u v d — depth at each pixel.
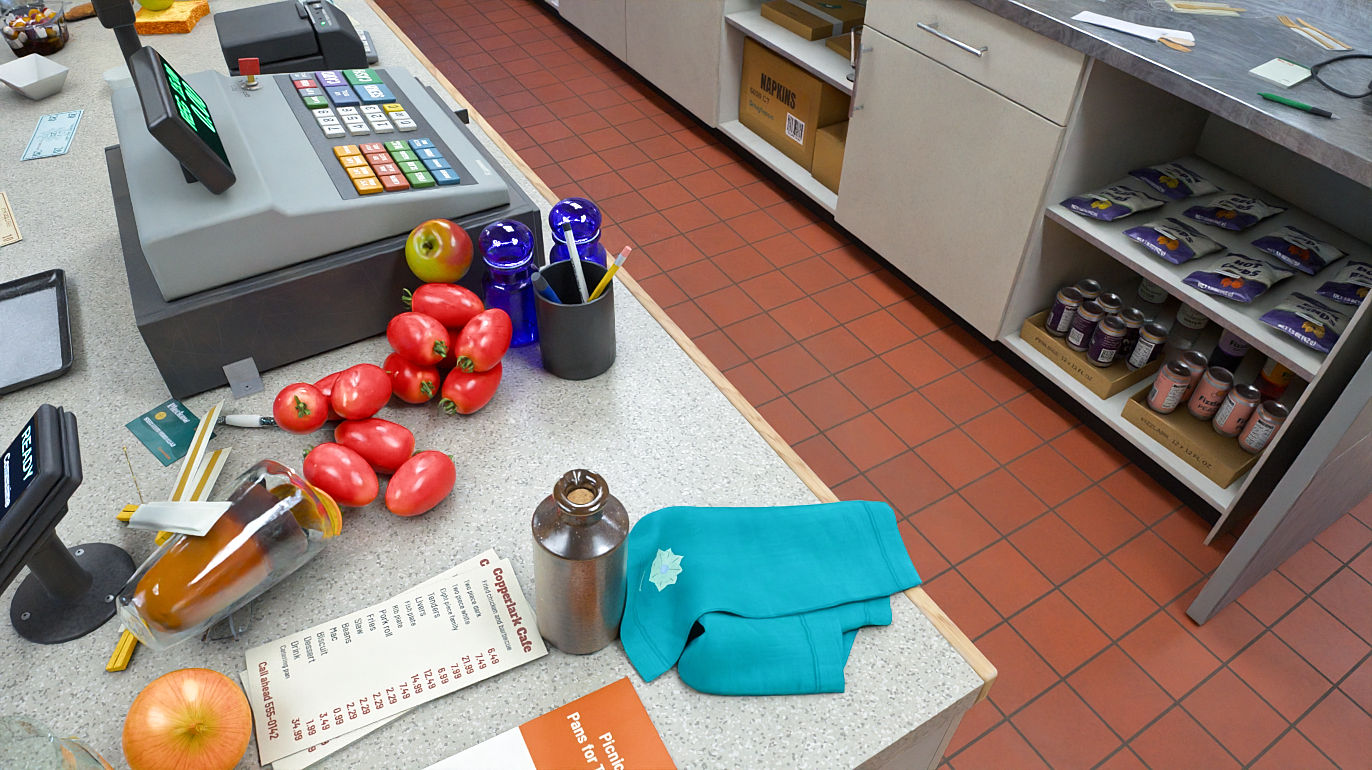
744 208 2.866
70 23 1.647
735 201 2.897
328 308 0.899
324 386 0.828
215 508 0.629
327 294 0.888
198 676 0.582
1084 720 1.581
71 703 0.634
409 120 1.025
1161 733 1.562
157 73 0.810
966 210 2.148
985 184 2.065
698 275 2.585
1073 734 1.561
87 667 0.657
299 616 0.697
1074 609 1.758
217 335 0.850
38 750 0.607
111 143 1.281
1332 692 1.620
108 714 0.629
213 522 0.613
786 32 2.694
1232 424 1.924
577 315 0.852
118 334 0.952
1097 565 1.839
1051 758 1.528
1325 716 1.584
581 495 0.610
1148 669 1.658
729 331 2.395
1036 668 1.659
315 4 1.314
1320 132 1.391
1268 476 1.797
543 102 3.425
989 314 2.201
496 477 0.811
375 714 0.632
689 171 3.039
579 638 0.660
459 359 0.814
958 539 1.886
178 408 0.867
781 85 2.777
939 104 2.104
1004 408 2.191
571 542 0.602
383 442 0.779
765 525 0.753
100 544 0.738
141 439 0.834
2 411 0.860
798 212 2.855
